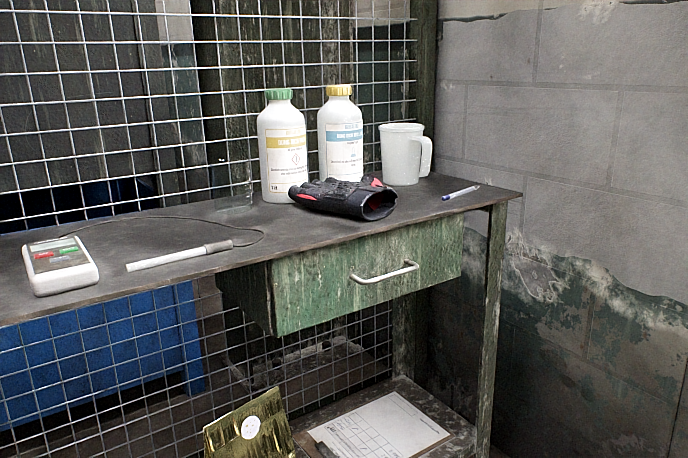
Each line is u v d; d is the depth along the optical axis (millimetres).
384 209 942
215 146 1633
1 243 847
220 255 772
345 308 908
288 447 1114
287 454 1109
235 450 1028
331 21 1735
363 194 893
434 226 981
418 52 1366
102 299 652
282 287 824
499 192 1076
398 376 1502
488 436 1261
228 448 1019
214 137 1625
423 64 1370
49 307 622
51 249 722
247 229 881
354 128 1055
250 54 1609
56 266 662
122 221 946
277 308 829
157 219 953
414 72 1393
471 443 1241
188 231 883
